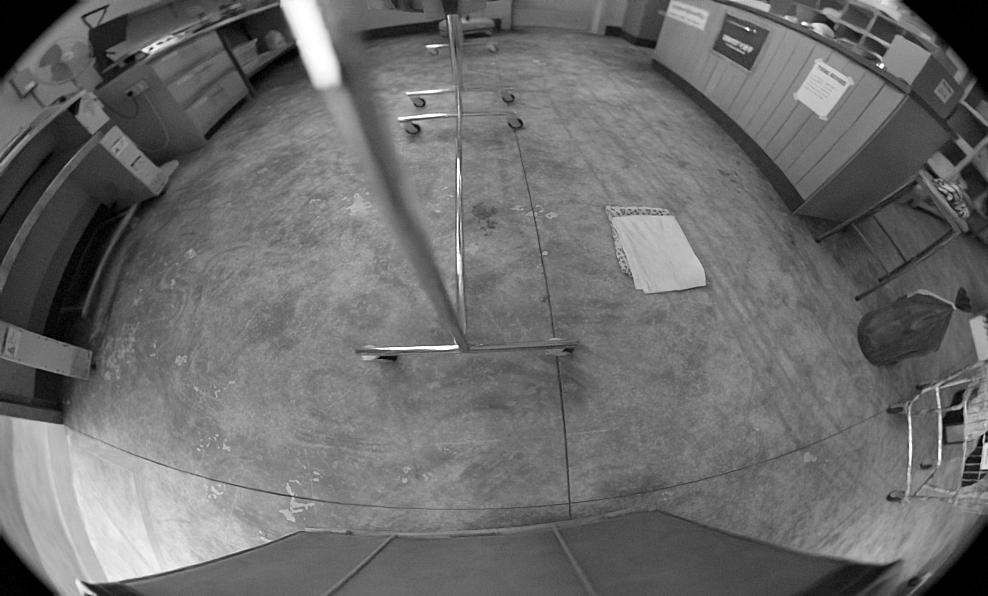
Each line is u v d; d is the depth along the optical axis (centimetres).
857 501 53.2
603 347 84.0
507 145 118.0
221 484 66.4
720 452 70.2
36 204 40.0
